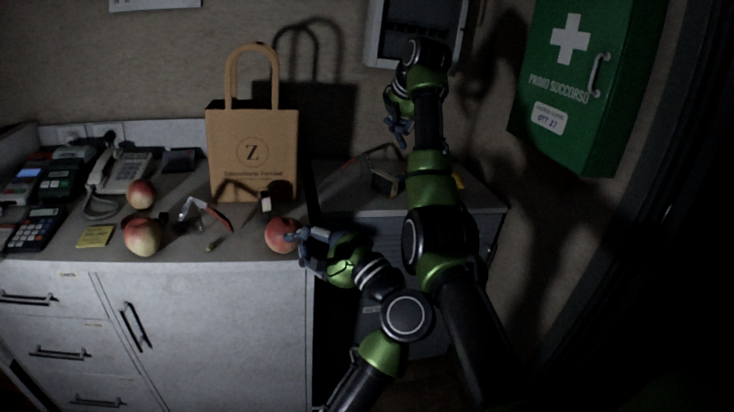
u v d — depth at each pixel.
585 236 0.758
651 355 1.068
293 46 0.979
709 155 0.510
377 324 1.174
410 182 0.521
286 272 0.702
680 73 0.471
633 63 0.520
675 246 0.626
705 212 0.596
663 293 0.747
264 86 1.021
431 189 0.494
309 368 0.905
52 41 0.748
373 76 1.088
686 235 0.618
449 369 1.396
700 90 0.454
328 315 1.090
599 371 0.924
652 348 1.013
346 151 1.206
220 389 0.880
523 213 1.003
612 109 0.564
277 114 0.756
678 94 0.483
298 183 0.977
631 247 0.639
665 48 0.502
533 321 0.937
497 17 1.060
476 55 1.124
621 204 0.641
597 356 0.832
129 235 0.567
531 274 0.960
